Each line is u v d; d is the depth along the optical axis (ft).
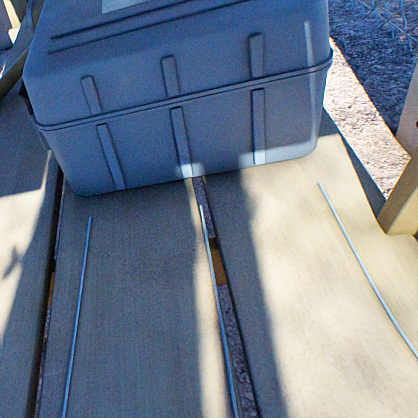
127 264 1.383
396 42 3.457
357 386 0.951
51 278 1.577
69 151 1.487
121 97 1.328
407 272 1.101
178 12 1.304
